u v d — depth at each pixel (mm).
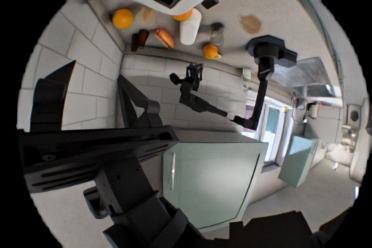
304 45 273
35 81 70
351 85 832
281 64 437
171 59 611
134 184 60
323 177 1504
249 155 533
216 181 497
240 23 304
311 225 567
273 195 1301
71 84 199
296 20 180
